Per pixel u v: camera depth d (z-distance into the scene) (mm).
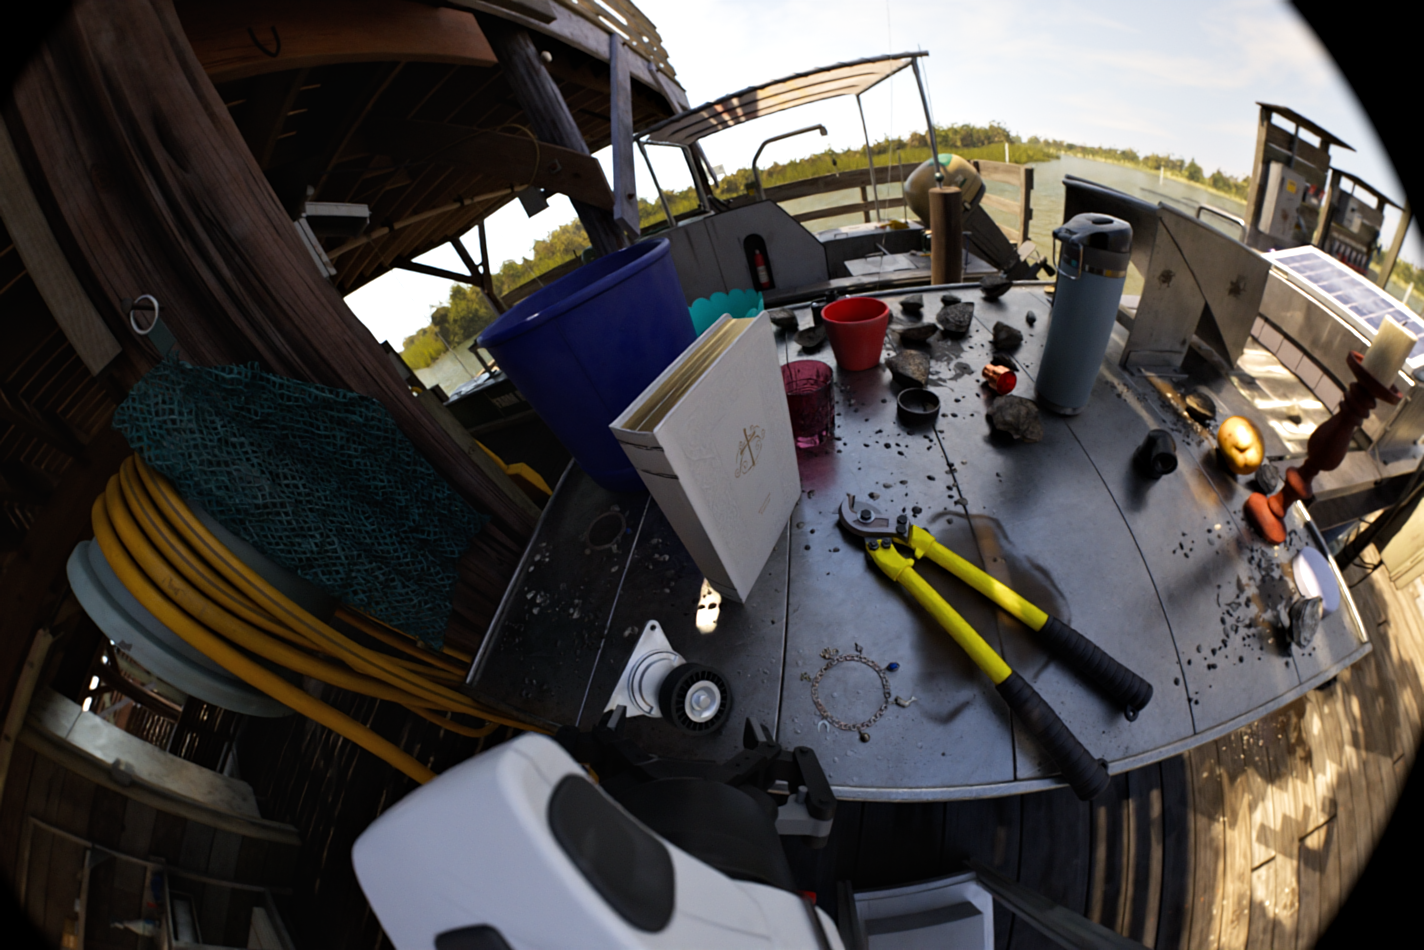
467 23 462
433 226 3502
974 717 195
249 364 185
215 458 161
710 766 148
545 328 315
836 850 645
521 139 1169
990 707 194
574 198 1406
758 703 273
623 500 516
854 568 323
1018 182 2057
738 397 243
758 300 598
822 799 116
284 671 216
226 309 168
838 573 326
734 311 665
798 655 289
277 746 1484
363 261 2868
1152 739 98
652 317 354
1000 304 515
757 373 258
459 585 476
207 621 133
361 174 1284
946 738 195
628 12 1744
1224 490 138
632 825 53
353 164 1218
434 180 2180
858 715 236
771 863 68
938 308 573
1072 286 220
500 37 763
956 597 262
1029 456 311
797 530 377
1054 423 318
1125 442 252
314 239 311
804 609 316
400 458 340
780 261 2040
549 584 455
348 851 869
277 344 227
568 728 167
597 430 420
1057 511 259
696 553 295
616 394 385
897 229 2436
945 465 354
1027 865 379
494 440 3258
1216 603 106
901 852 573
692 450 215
